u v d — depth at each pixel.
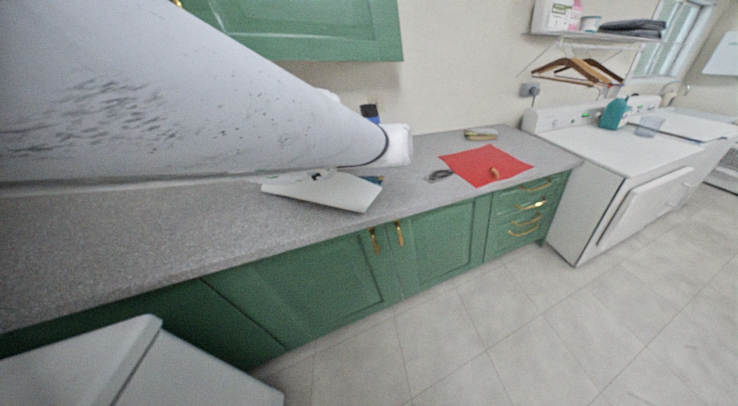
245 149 0.100
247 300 0.605
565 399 0.793
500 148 1.087
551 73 1.452
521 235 1.195
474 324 1.002
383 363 0.867
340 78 0.924
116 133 0.058
